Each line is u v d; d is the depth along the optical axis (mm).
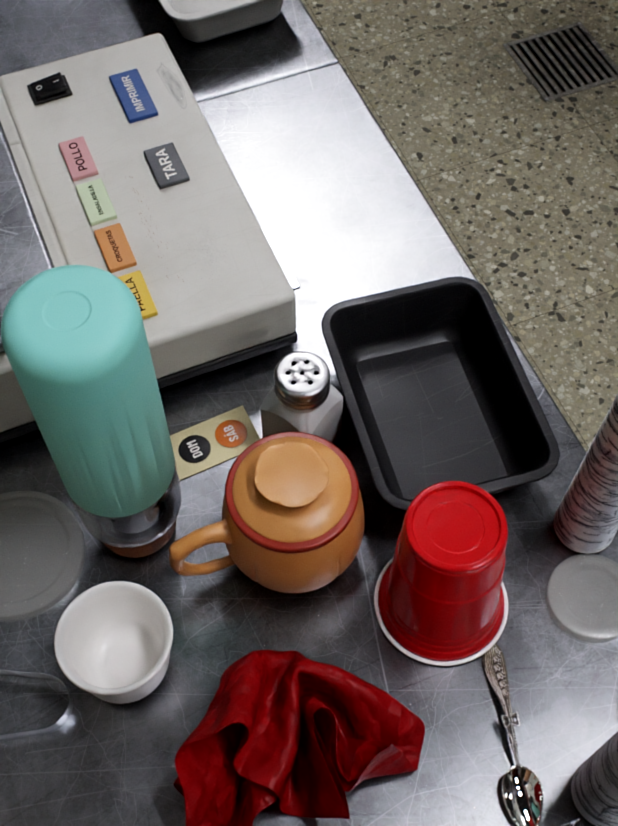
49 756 710
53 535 787
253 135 1007
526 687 731
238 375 866
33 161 890
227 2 1106
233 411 847
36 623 758
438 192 2176
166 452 680
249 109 1025
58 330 556
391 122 2281
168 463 692
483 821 686
